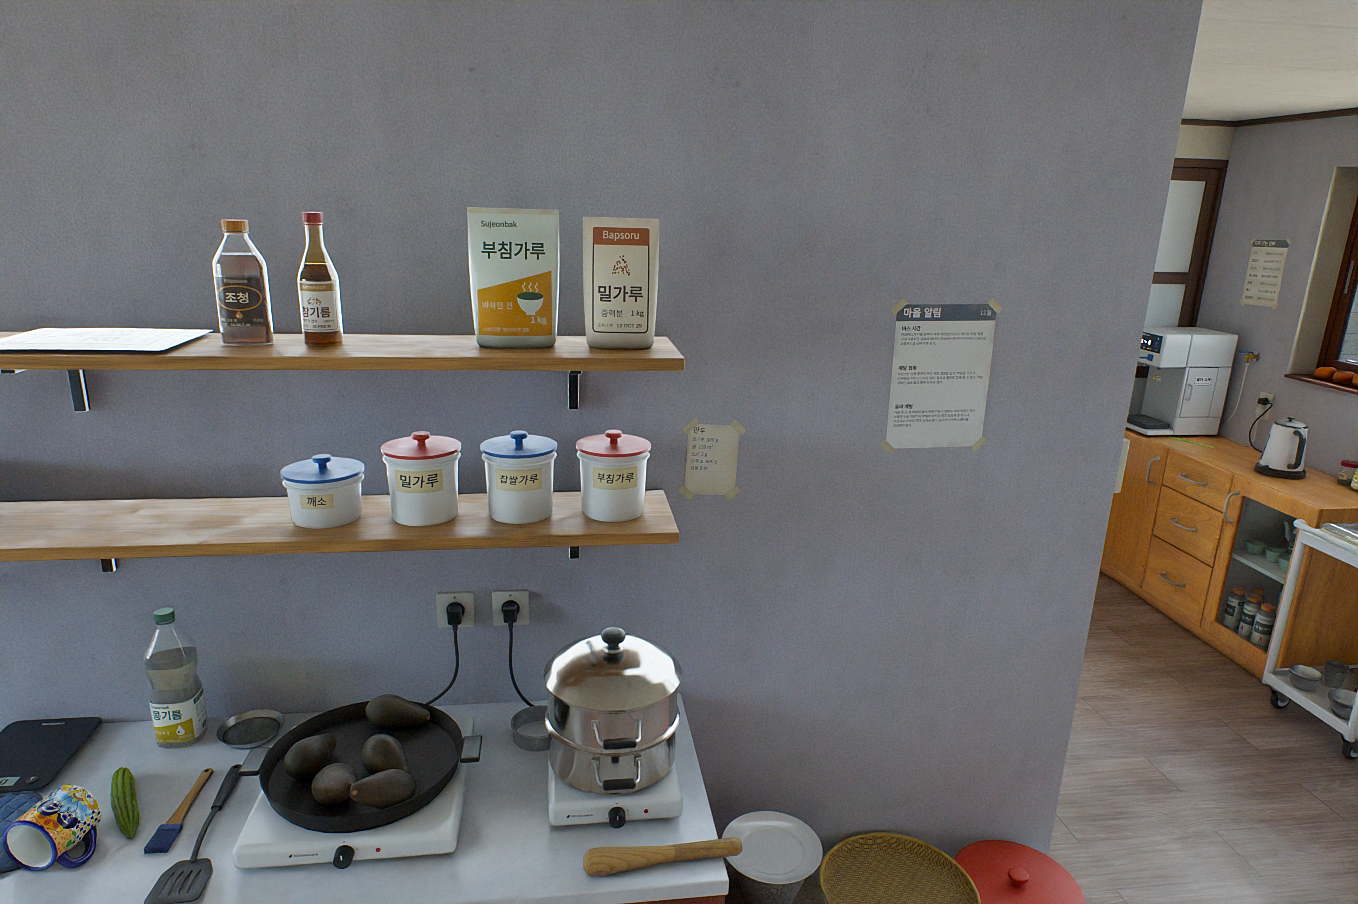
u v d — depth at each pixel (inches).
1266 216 156.02
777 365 67.04
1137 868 98.89
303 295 55.16
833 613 74.05
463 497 65.24
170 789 60.24
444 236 60.92
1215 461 148.99
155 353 52.40
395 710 62.45
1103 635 153.30
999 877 77.47
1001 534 74.15
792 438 68.95
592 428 66.41
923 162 64.15
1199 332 162.24
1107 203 67.05
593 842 56.48
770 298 65.46
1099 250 68.05
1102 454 73.30
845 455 70.01
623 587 70.59
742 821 73.20
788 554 71.84
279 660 68.22
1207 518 147.80
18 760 61.68
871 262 65.76
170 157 57.12
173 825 56.25
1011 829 83.68
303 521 58.28
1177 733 124.93
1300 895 95.66
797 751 77.59
